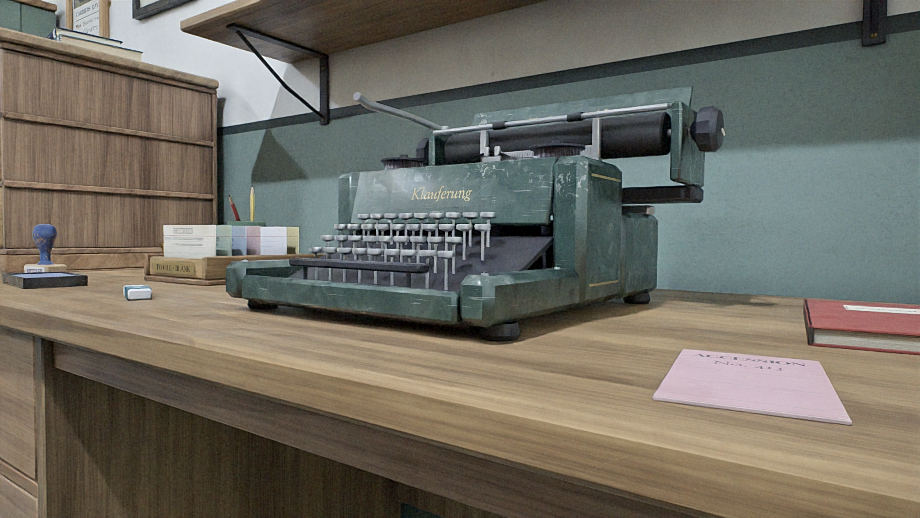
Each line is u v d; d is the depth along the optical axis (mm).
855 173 729
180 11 1597
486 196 545
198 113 1425
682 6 843
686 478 213
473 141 685
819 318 438
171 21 1624
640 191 616
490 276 390
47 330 540
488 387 282
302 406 339
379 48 1182
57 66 1179
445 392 280
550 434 245
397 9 1006
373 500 1051
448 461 327
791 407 247
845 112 733
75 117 1208
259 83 1407
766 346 398
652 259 644
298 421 400
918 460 195
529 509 298
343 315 525
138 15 1685
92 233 1242
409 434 291
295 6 998
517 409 256
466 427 270
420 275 504
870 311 484
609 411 245
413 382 293
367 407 306
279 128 1368
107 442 681
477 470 315
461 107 1069
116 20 1804
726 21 810
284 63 1352
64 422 644
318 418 388
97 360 572
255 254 887
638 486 224
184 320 484
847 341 393
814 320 427
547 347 385
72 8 1960
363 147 1214
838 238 741
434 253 468
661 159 865
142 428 713
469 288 388
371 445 361
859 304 536
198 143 1421
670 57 854
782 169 775
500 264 485
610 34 905
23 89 1134
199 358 396
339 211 658
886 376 314
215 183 1461
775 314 567
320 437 388
